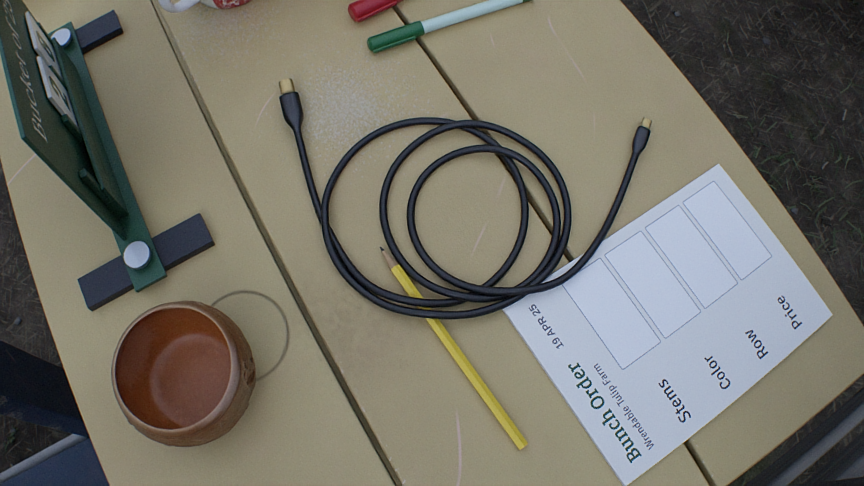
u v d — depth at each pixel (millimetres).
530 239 466
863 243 1318
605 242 461
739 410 423
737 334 437
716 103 1436
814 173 1376
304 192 480
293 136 495
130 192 468
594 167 485
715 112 1427
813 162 1386
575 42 524
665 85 510
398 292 454
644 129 486
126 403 390
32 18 430
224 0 519
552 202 470
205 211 475
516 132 495
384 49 515
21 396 758
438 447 419
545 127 497
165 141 496
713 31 1507
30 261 463
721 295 447
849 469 728
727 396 422
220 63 520
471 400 429
